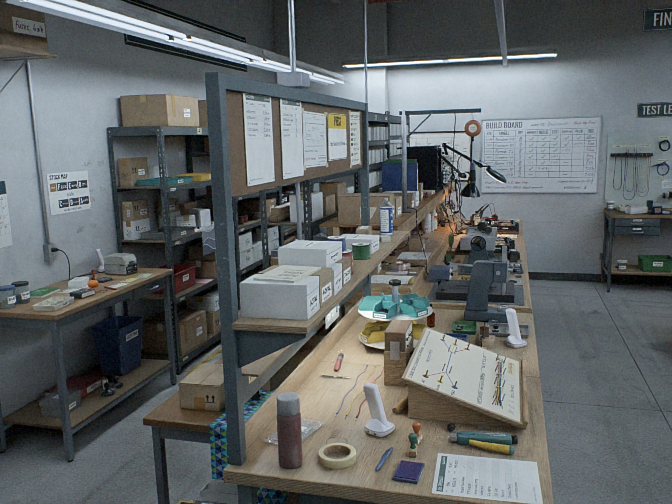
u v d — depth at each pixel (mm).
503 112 7610
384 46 7663
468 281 3789
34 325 3527
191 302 5629
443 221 5771
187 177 5070
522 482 1674
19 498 3280
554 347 5373
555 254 7754
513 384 2219
